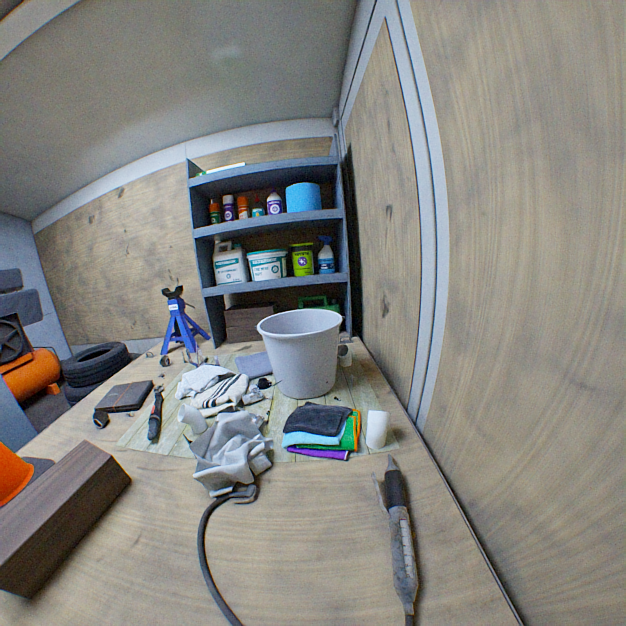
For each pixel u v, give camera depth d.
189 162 0.836
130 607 0.126
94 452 0.321
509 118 0.139
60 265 1.214
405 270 0.573
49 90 0.322
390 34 0.261
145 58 0.394
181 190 1.105
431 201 0.386
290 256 1.310
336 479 0.388
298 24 0.393
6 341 0.717
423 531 0.246
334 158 0.839
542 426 0.166
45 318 1.258
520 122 0.129
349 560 0.225
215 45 0.433
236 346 1.170
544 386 0.171
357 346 1.027
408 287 0.569
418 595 0.153
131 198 1.086
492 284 0.259
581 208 0.103
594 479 0.089
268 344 0.635
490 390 0.273
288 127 0.985
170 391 0.753
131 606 0.127
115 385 0.740
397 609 0.142
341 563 0.222
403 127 0.385
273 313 1.155
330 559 0.230
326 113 0.924
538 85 0.090
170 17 0.280
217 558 0.228
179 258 1.284
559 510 0.113
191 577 0.190
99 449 0.333
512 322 0.227
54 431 0.455
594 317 0.109
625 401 0.077
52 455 0.360
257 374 0.821
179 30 0.333
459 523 0.238
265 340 0.643
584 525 0.083
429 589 0.156
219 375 0.832
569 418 0.131
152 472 0.392
